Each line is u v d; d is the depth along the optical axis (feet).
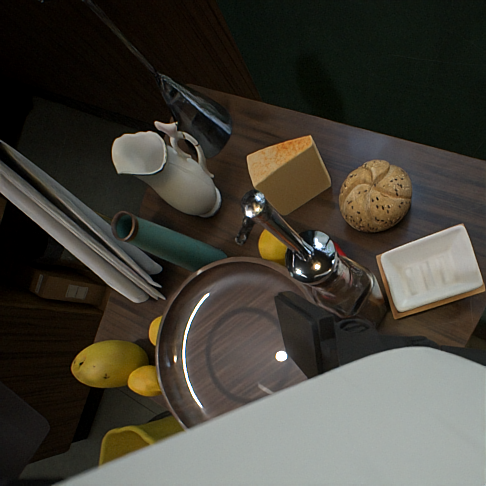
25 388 3.479
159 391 1.150
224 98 1.204
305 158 0.890
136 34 2.274
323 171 0.984
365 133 1.046
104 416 4.660
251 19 1.377
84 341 3.883
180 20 1.933
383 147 1.028
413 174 1.001
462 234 0.813
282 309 0.259
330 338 0.210
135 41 2.371
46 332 3.429
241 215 1.179
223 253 1.172
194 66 2.350
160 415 3.461
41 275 3.480
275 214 0.247
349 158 1.061
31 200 0.774
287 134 1.127
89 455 4.742
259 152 0.893
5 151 0.674
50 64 3.541
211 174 1.100
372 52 1.268
